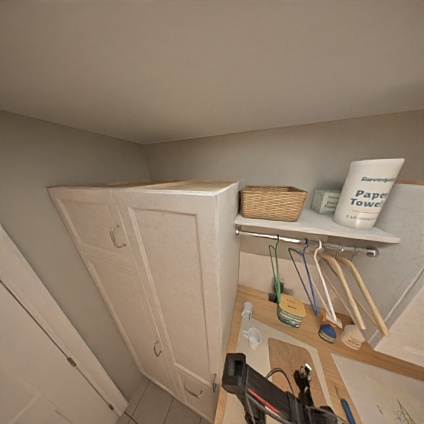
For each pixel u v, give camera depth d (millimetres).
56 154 594
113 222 472
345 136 614
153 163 1069
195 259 395
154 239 434
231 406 569
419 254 356
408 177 588
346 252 628
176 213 354
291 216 535
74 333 702
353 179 459
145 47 243
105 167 789
